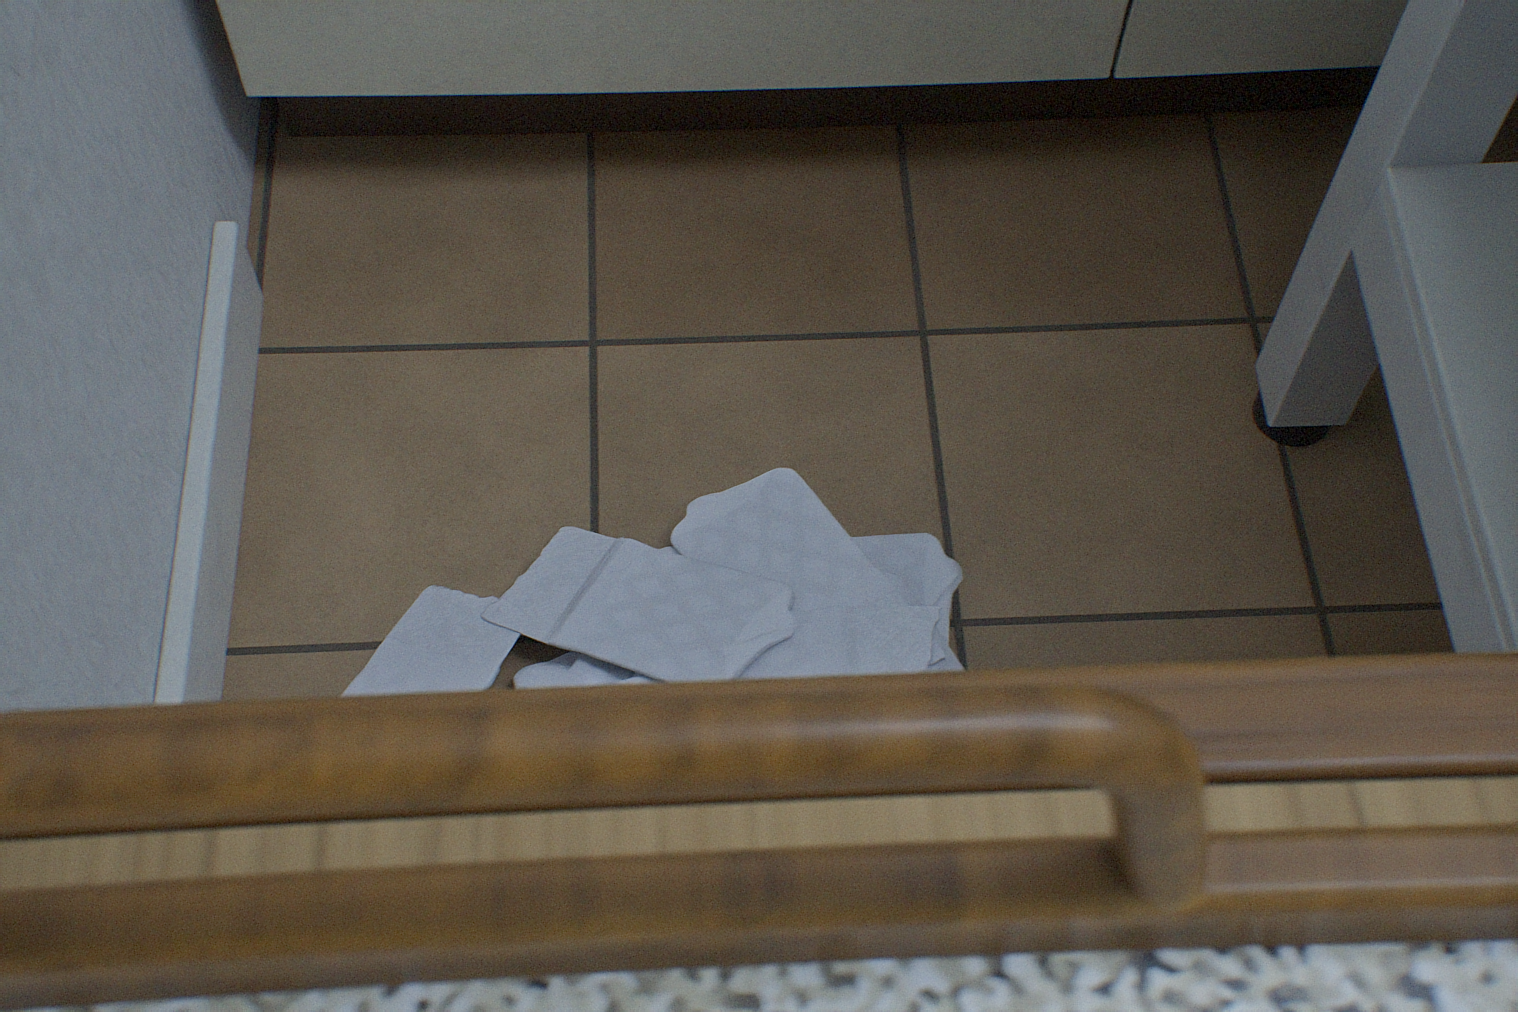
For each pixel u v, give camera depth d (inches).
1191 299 45.38
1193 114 48.46
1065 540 41.79
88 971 9.04
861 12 41.35
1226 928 9.45
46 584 30.74
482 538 41.51
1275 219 46.70
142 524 36.09
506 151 47.38
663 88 42.93
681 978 9.56
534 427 43.07
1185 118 48.39
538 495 42.12
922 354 44.39
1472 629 31.82
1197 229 46.51
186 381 39.65
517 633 39.09
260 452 42.55
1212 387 44.04
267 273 45.19
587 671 38.42
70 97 33.16
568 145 47.53
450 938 9.08
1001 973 9.61
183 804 7.59
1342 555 41.74
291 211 46.19
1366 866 9.33
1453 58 33.12
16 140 30.39
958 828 10.31
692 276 45.46
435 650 39.33
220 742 7.60
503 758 7.61
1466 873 9.33
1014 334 44.75
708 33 41.62
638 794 7.71
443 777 7.59
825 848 9.33
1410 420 34.26
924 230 46.35
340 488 42.10
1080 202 46.90
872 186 47.05
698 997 9.51
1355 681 10.81
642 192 46.79
